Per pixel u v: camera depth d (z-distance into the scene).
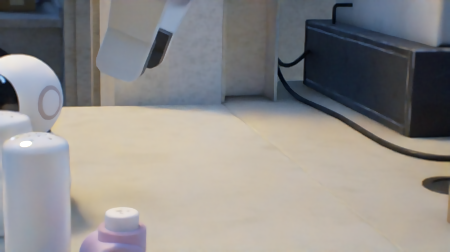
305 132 1.026
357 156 0.914
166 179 0.809
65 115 1.095
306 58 1.361
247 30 1.242
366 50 1.120
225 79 1.199
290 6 2.440
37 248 0.566
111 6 0.321
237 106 1.182
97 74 1.381
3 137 0.624
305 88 1.344
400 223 0.694
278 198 0.756
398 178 0.830
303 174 0.837
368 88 1.117
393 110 1.043
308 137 0.999
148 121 1.069
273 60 1.215
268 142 0.970
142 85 1.173
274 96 1.221
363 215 0.713
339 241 0.648
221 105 1.186
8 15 2.761
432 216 0.714
